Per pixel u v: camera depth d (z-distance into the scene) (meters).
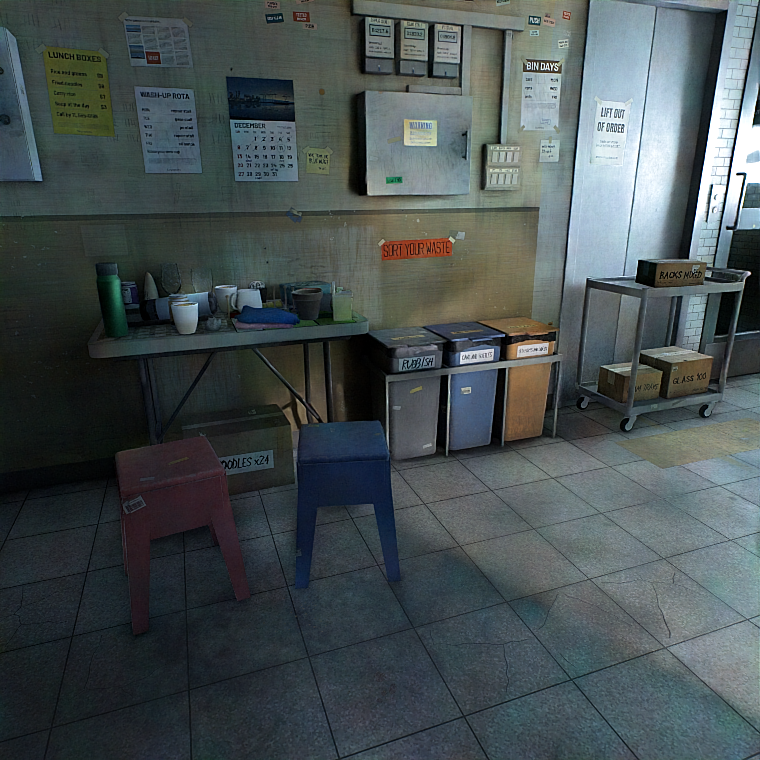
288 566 1.828
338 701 1.334
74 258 2.153
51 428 2.303
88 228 2.140
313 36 2.210
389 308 2.657
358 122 2.346
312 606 1.647
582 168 2.776
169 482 1.505
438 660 1.450
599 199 2.940
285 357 2.553
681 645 1.489
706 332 3.395
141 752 1.216
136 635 1.544
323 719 1.288
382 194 2.370
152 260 2.248
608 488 2.295
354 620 1.590
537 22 2.496
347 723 1.278
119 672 1.423
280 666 1.436
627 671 1.410
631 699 1.331
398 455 2.550
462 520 2.078
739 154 3.086
